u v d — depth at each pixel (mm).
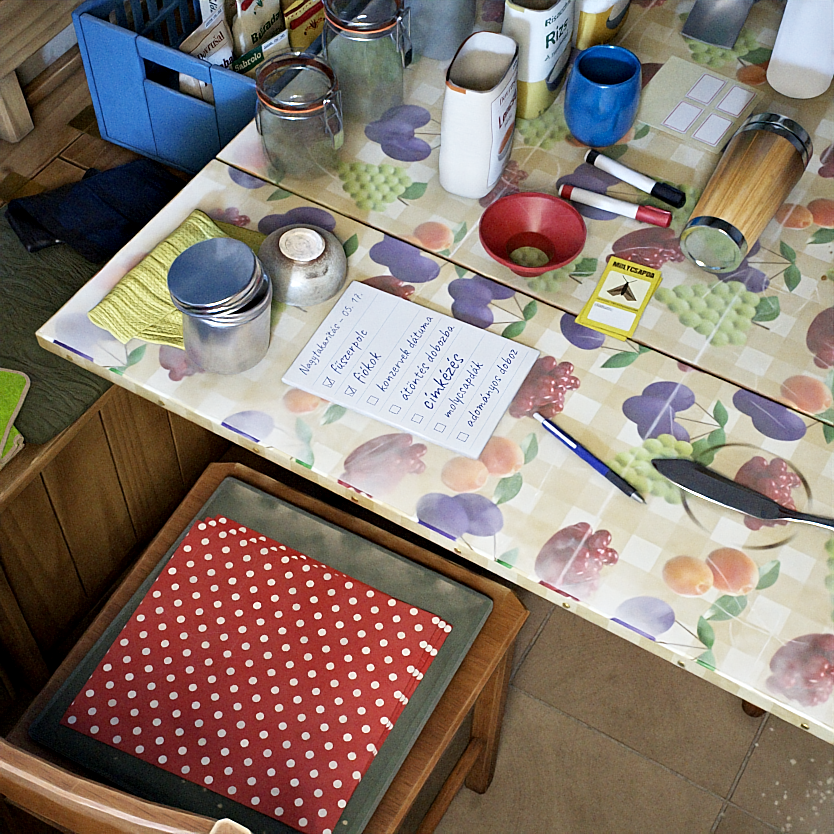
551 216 1445
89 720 1415
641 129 1577
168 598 1499
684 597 1215
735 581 1226
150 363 1358
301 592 1507
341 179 1518
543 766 1901
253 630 1478
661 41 1669
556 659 1998
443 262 1448
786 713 1162
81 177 1916
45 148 1948
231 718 1419
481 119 1410
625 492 1272
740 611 1208
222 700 1430
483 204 1500
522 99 1557
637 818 1862
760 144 1446
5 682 1885
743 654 1184
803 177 1535
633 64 1511
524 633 2021
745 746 1927
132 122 1889
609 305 1413
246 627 1480
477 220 1485
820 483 1291
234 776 1382
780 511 1268
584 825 1855
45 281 1751
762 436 1322
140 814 963
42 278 1755
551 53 1512
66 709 1425
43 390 1651
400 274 1436
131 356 1363
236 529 1554
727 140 1568
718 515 1267
